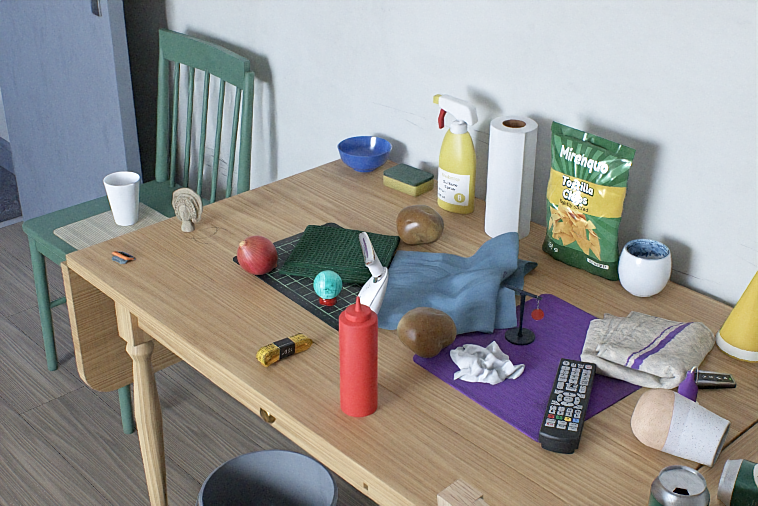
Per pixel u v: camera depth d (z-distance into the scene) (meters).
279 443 2.694
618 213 1.870
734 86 1.741
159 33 2.829
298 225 2.125
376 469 1.472
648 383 1.627
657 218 1.942
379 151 2.399
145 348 2.061
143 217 2.787
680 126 1.842
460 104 2.078
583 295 1.889
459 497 1.113
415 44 2.265
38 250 2.782
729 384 1.640
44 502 2.498
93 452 2.660
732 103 1.754
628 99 1.905
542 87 2.044
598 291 1.902
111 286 1.909
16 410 2.810
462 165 2.121
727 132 1.778
